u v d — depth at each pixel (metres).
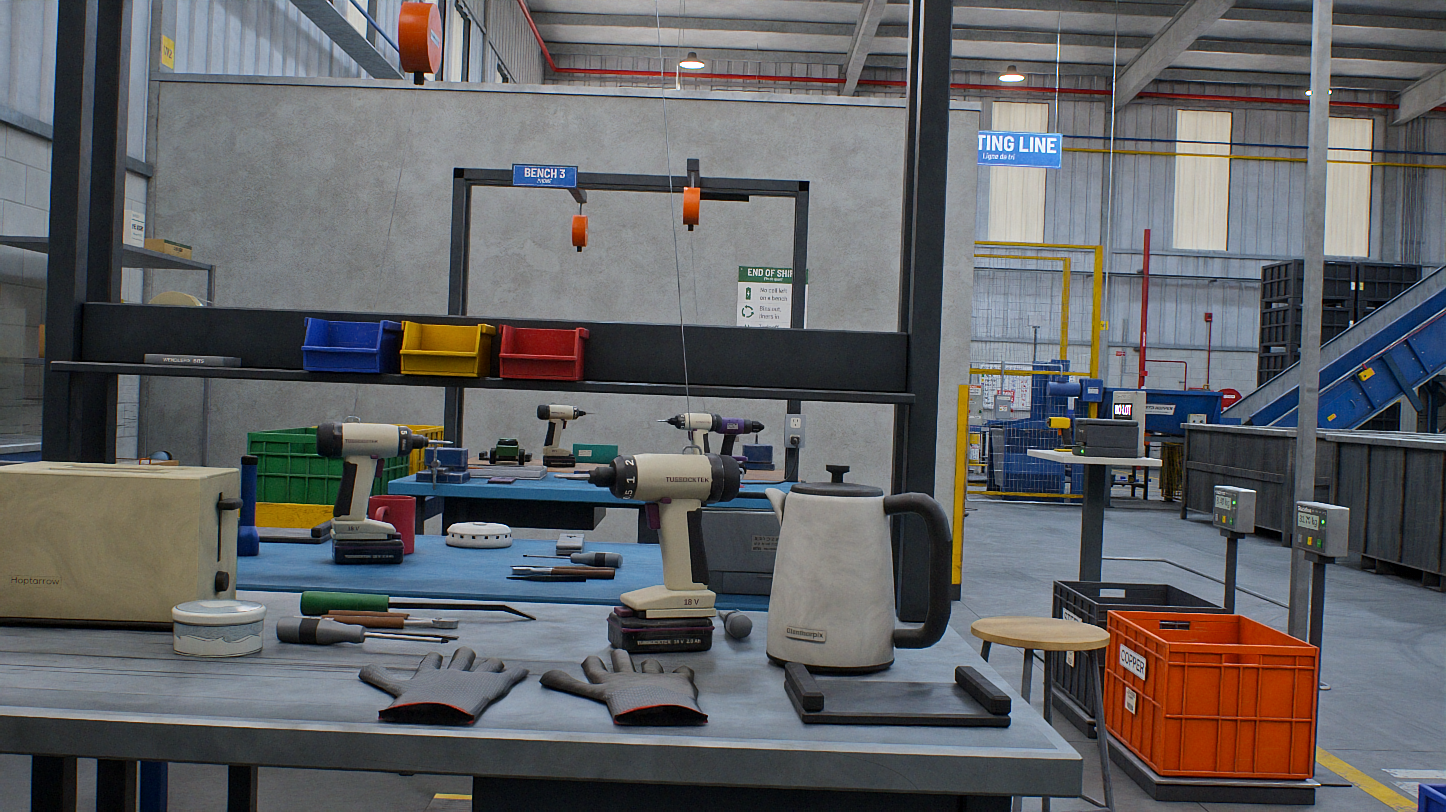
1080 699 4.886
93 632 1.504
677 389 1.732
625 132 7.821
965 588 8.378
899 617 1.805
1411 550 9.368
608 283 7.833
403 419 7.842
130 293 7.657
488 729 1.158
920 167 1.789
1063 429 6.249
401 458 4.476
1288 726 3.995
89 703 1.185
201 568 1.537
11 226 6.309
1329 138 25.192
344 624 1.493
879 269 7.833
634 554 2.418
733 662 1.488
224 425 7.841
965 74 25.090
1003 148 18.496
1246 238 25.116
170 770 3.900
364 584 1.941
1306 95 25.081
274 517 3.905
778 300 7.831
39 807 1.753
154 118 7.807
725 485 1.552
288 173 7.822
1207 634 4.574
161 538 1.520
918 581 1.796
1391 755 4.596
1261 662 3.986
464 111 7.819
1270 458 12.080
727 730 1.188
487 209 7.826
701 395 1.733
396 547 2.161
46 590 1.511
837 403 7.843
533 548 2.448
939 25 1.786
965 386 7.837
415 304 7.833
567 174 4.528
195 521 1.522
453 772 1.146
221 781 3.819
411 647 1.499
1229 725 3.995
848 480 7.849
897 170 7.826
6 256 6.275
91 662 1.350
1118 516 14.259
